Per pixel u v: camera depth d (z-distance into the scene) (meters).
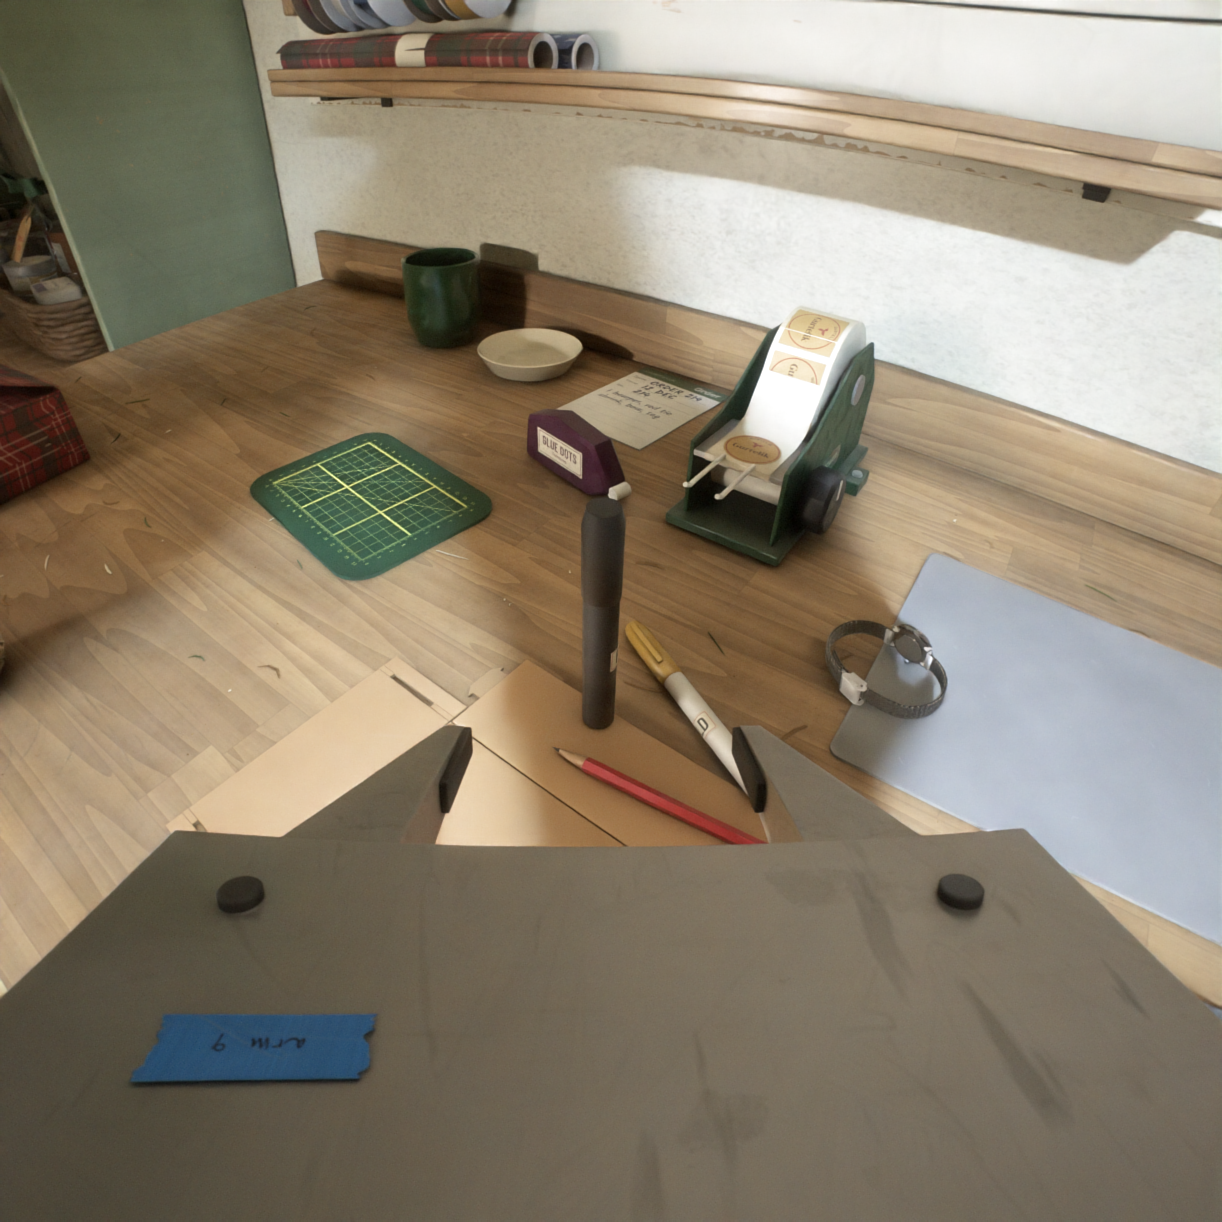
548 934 0.080
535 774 0.342
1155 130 0.397
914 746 0.363
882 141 0.412
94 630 0.402
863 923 0.081
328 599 0.436
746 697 0.390
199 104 0.802
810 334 0.486
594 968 0.074
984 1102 0.056
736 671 0.405
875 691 0.393
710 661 0.410
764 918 0.083
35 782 0.317
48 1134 0.050
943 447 0.603
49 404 0.512
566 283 0.739
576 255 0.736
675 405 0.663
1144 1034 0.062
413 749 0.168
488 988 0.071
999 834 0.099
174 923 0.077
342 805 0.136
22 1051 0.058
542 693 0.383
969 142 0.384
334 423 0.618
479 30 0.623
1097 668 0.413
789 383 0.491
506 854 0.096
